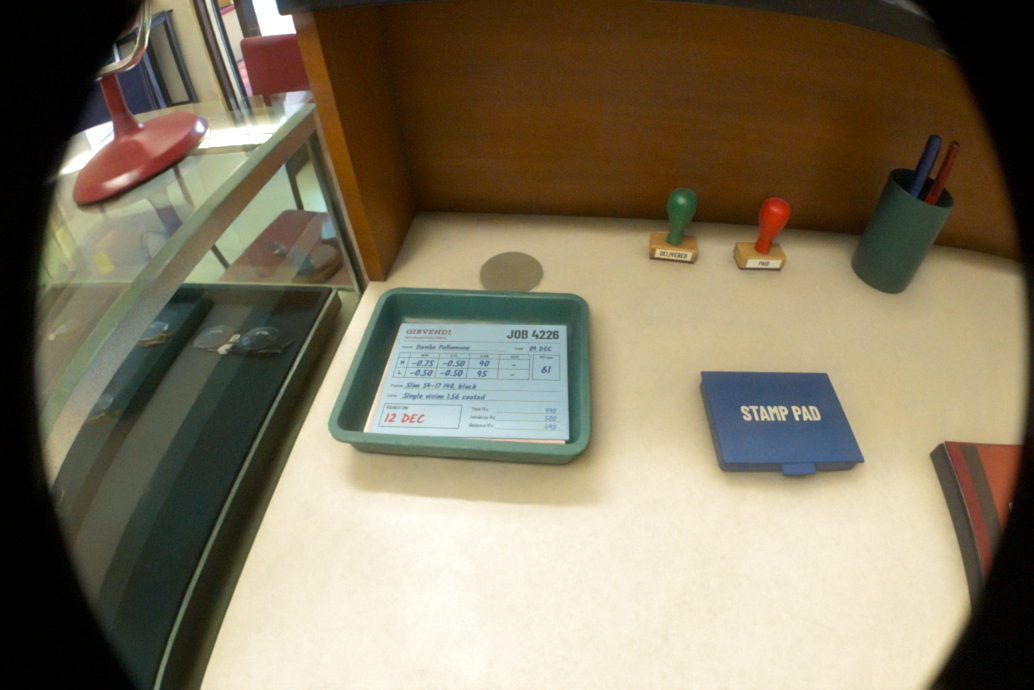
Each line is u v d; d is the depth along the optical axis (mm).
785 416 308
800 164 432
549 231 483
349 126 342
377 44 376
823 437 296
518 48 390
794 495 285
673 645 233
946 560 247
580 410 298
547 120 433
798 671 219
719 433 301
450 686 223
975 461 272
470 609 248
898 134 394
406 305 386
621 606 247
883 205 381
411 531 278
